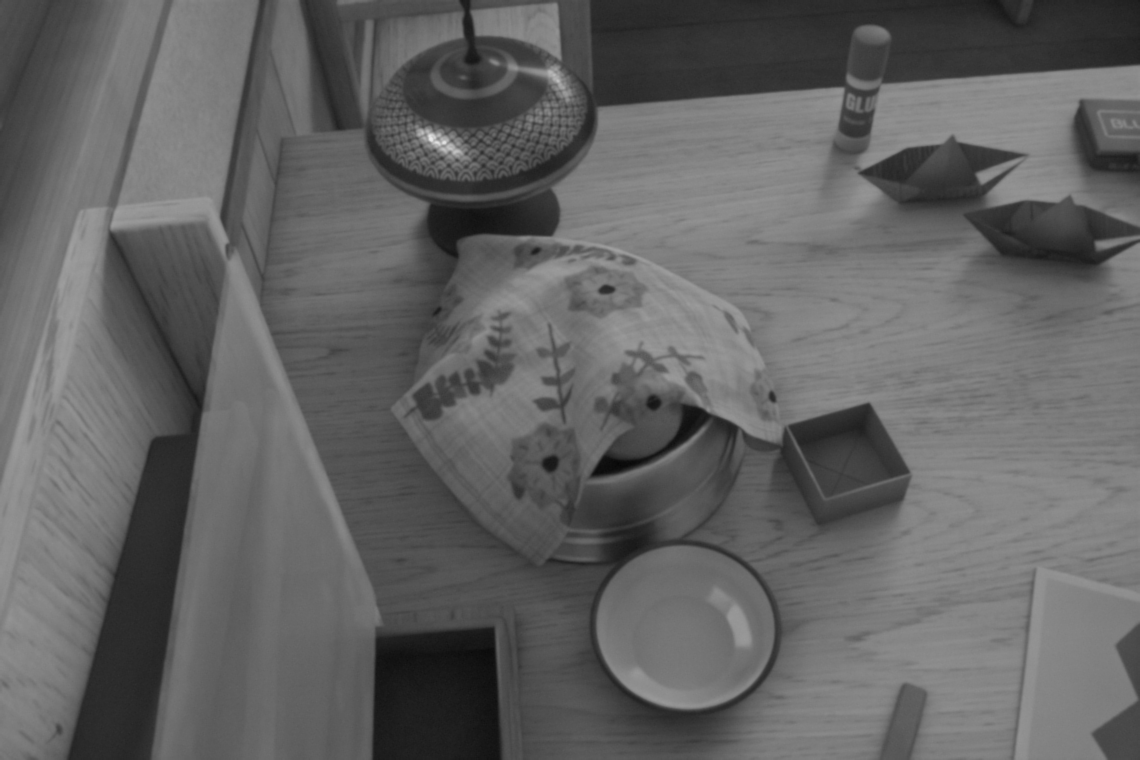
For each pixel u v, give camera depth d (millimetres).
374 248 829
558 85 741
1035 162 856
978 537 653
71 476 310
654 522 648
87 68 531
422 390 643
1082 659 599
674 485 639
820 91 921
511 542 627
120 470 346
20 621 272
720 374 650
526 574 652
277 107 910
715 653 608
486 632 586
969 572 639
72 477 311
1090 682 591
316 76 1090
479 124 714
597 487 617
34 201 472
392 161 733
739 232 821
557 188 861
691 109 914
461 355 652
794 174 858
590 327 667
